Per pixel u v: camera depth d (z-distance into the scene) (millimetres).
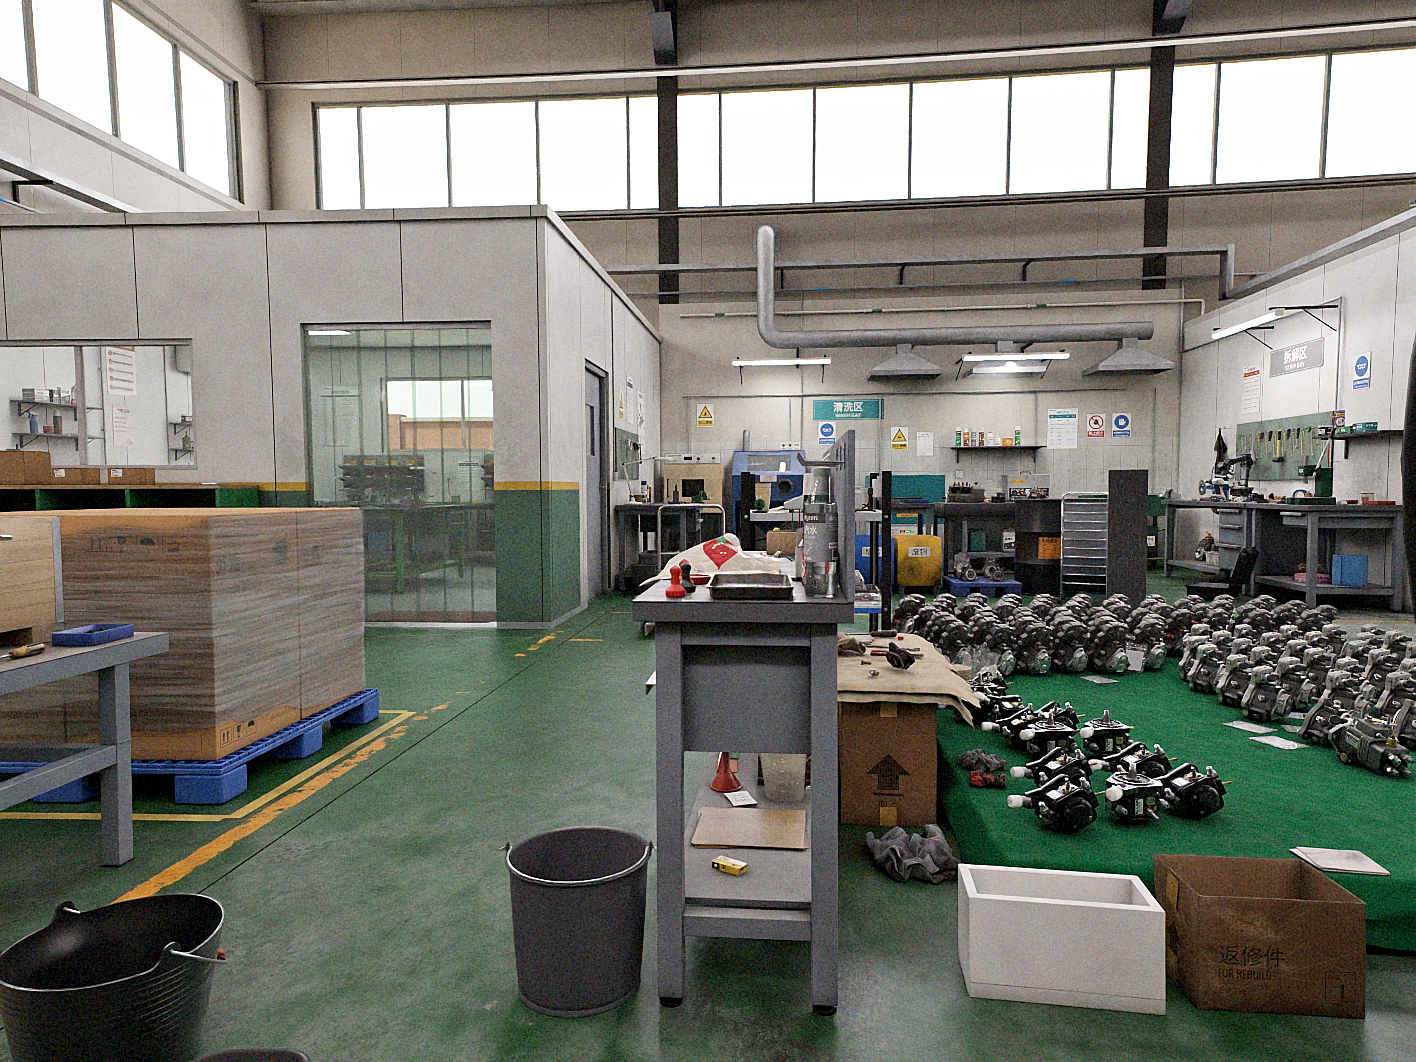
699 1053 1640
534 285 6367
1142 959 1765
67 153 8892
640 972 1907
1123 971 1771
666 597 1760
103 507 6753
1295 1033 1720
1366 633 4111
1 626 2360
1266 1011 1779
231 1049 1550
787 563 2524
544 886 1726
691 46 11595
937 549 8416
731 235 11666
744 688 1785
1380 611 7289
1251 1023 1747
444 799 2961
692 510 9664
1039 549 8250
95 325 6686
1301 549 8255
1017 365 10812
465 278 6411
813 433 11694
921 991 1836
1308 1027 1739
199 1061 1528
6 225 6676
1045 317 11351
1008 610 4849
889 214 11467
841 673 2815
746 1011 1767
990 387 11456
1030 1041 1679
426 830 2698
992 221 11354
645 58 11657
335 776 3212
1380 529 7532
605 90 11725
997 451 11487
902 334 11090
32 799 3036
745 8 11509
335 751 3515
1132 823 2327
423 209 6384
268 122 12167
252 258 6550
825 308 11600
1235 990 1779
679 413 11846
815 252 11576
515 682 4715
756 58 11526
